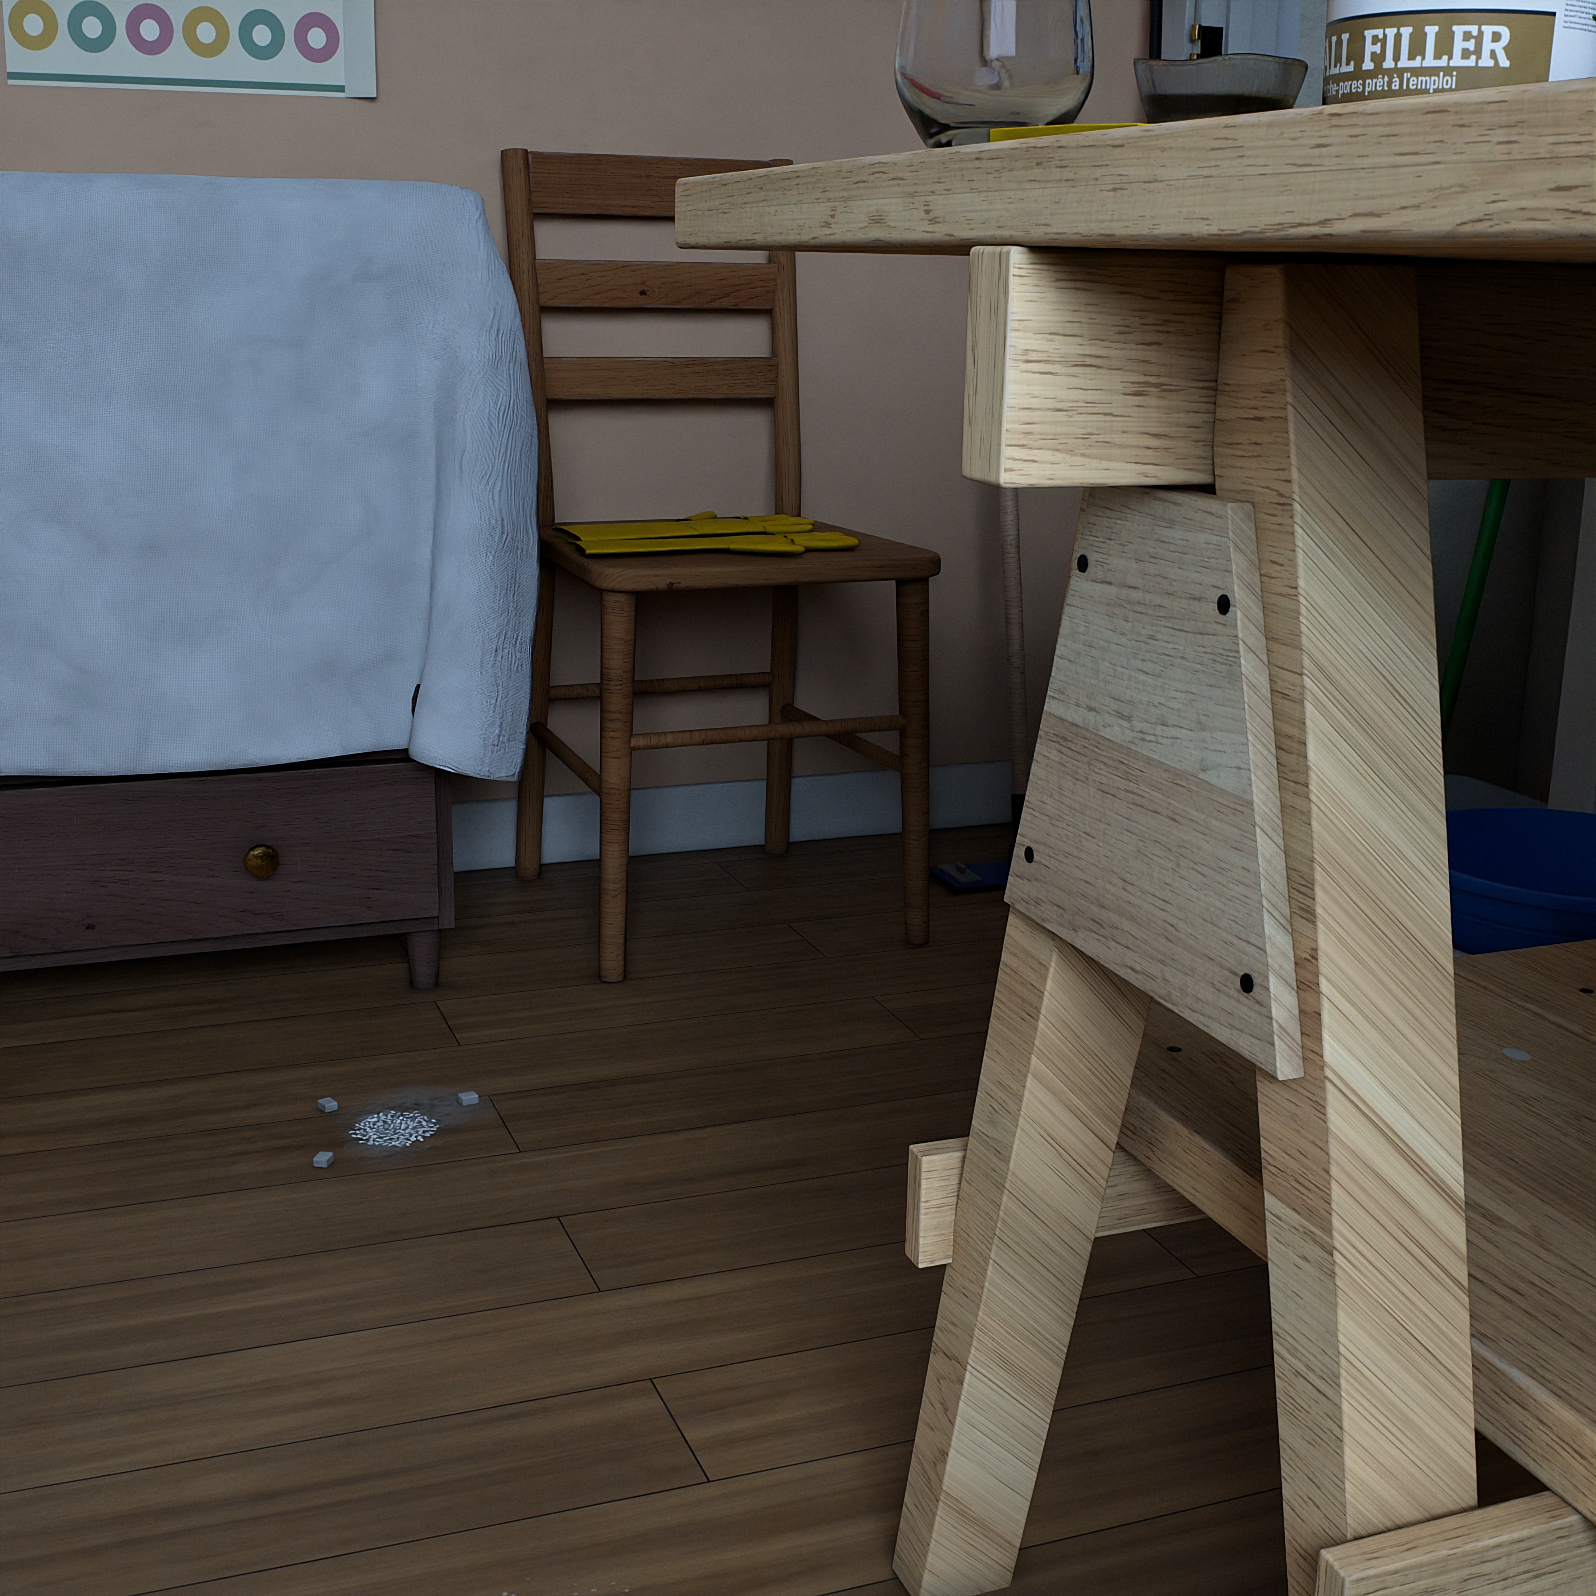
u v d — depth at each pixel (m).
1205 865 0.777
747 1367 1.399
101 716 1.871
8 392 1.777
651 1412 1.341
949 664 2.720
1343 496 0.731
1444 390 0.806
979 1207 1.027
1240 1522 1.232
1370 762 0.737
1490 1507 0.749
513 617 1.977
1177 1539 1.214
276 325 1.841
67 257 1.774
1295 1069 0.744
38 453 1.797
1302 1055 0.745
